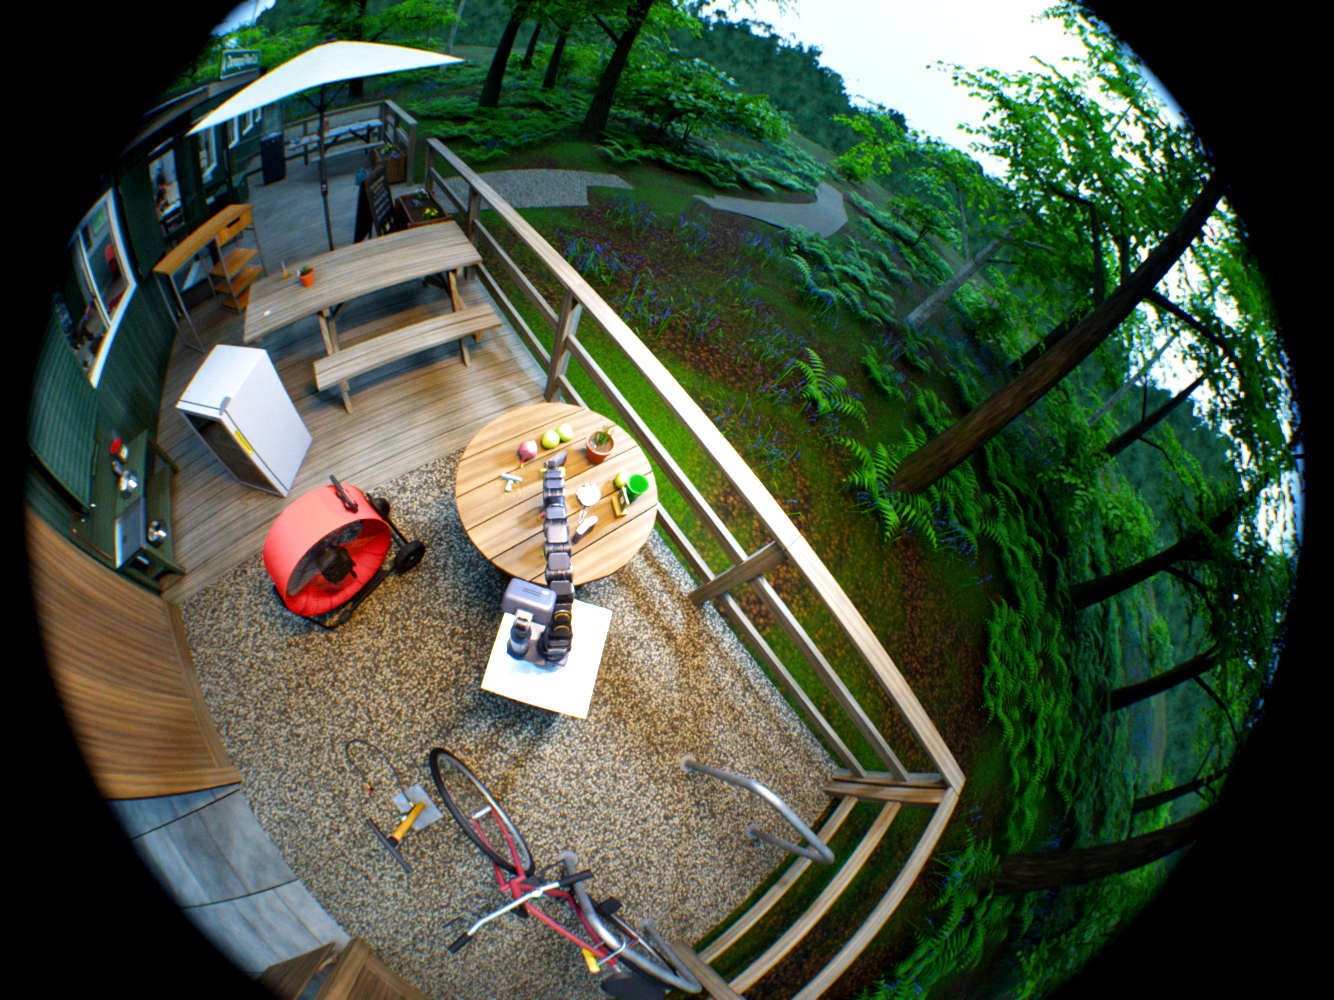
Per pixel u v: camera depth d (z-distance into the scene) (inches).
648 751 72.53
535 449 55.16
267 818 29.53
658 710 77.99
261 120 105.71
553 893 37.92
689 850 62.44
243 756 34.17
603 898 50.94
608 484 59.65
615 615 85.59
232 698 39.23
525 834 54.61
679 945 45.39
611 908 40.49
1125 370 110.99
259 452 52.34
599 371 83.55
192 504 49.92
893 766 62.45
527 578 48.38
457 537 80.33
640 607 88.64
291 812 34.19
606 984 20.29
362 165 144.53
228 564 51.42
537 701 46.61
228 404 39.67
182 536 45.45
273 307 55.25
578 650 52.23
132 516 27.25
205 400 37.08
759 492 64.52
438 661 66.44
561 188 181.36
